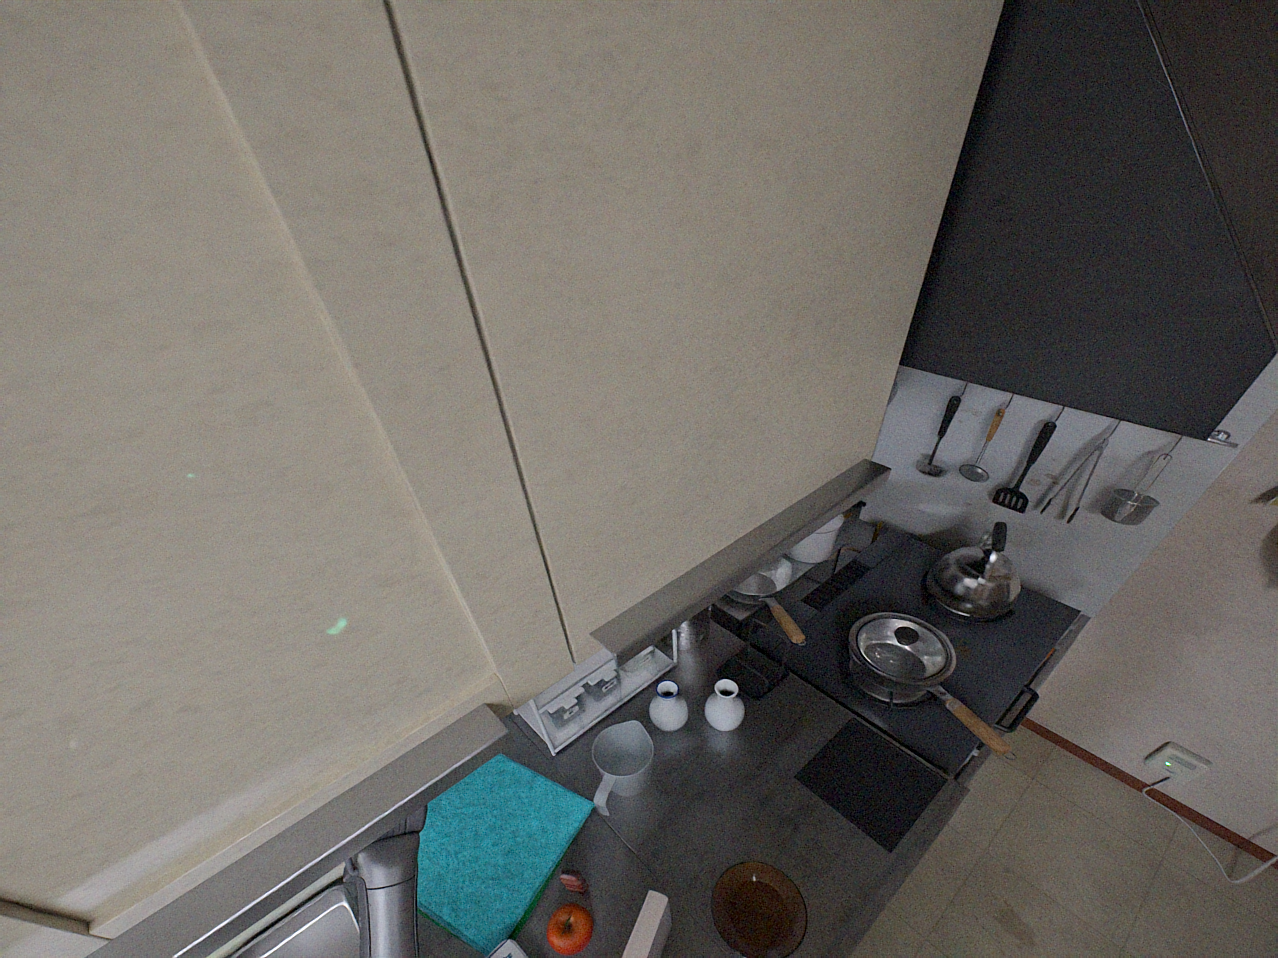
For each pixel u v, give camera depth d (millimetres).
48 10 151
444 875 851
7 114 156
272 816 354
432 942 788
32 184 165
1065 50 403
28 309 177
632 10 242
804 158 354
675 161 295
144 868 318
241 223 200
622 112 262
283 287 218
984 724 953
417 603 347
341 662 332
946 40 383
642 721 1048
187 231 192
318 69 186
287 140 190
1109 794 1621
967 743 1054
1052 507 1363
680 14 256
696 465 455
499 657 415
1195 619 1273
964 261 521
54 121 162
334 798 378
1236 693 1296
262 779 340
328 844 354
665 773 966
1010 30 418
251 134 184
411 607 345
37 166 164
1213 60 431
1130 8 372
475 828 904
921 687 1061
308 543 280
